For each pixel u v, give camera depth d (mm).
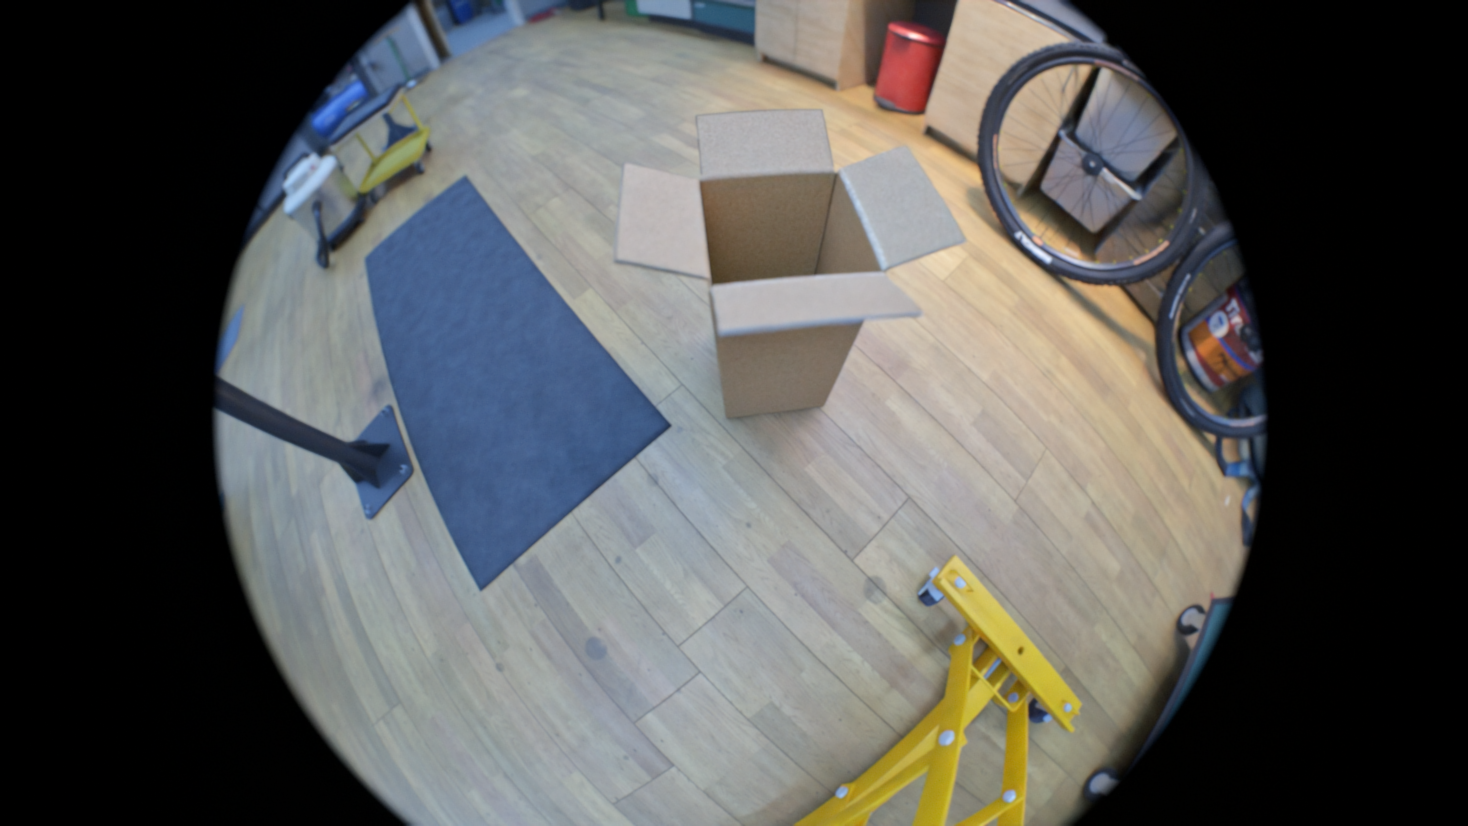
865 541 717
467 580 688
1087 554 674
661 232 414
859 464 772
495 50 2037
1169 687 500
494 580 690
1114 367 850
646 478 769
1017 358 858
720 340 522
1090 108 649
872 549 711
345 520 722
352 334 946
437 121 1524
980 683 529
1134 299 951
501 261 998
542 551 715
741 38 1587
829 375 671
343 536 706
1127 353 868
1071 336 885
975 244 1000
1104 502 715
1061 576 663
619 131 1240
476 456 784
